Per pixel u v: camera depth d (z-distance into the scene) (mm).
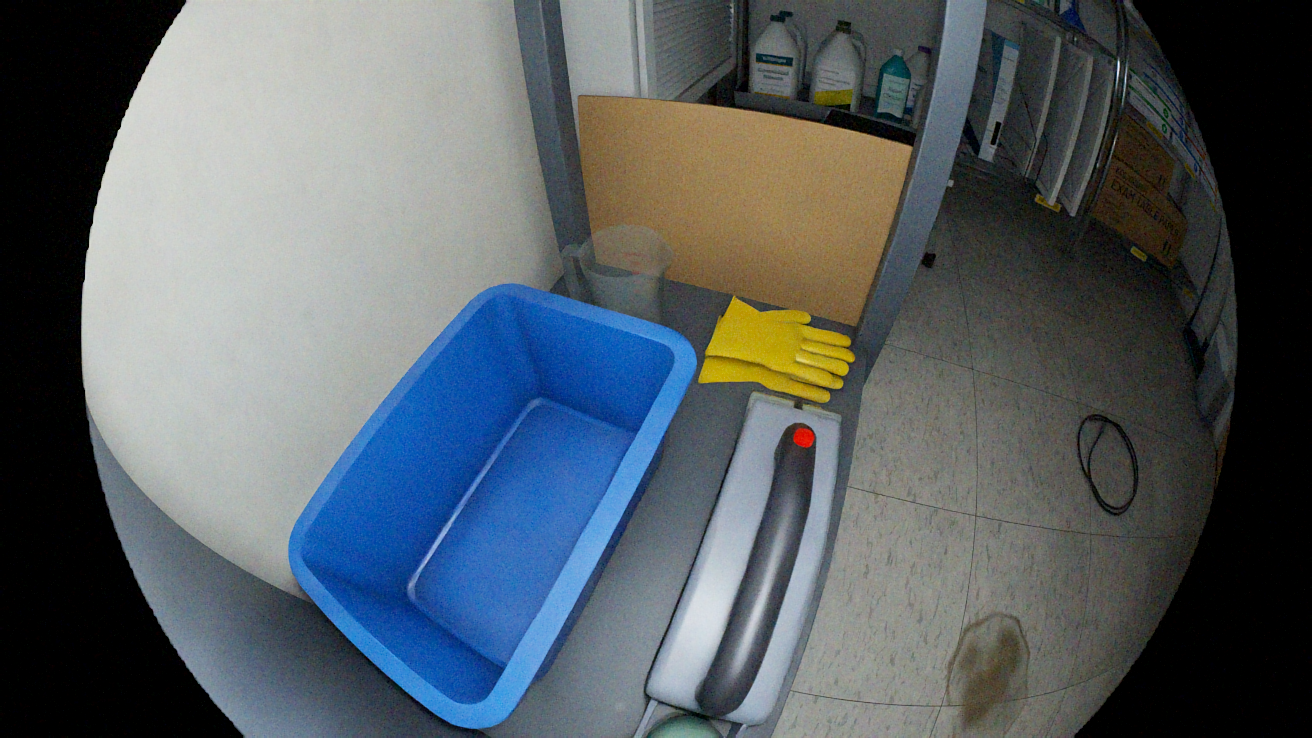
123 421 116
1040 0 644
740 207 623
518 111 525
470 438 445
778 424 403
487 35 419
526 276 661
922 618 442
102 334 88
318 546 268
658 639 350
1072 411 621
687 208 657
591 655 339
